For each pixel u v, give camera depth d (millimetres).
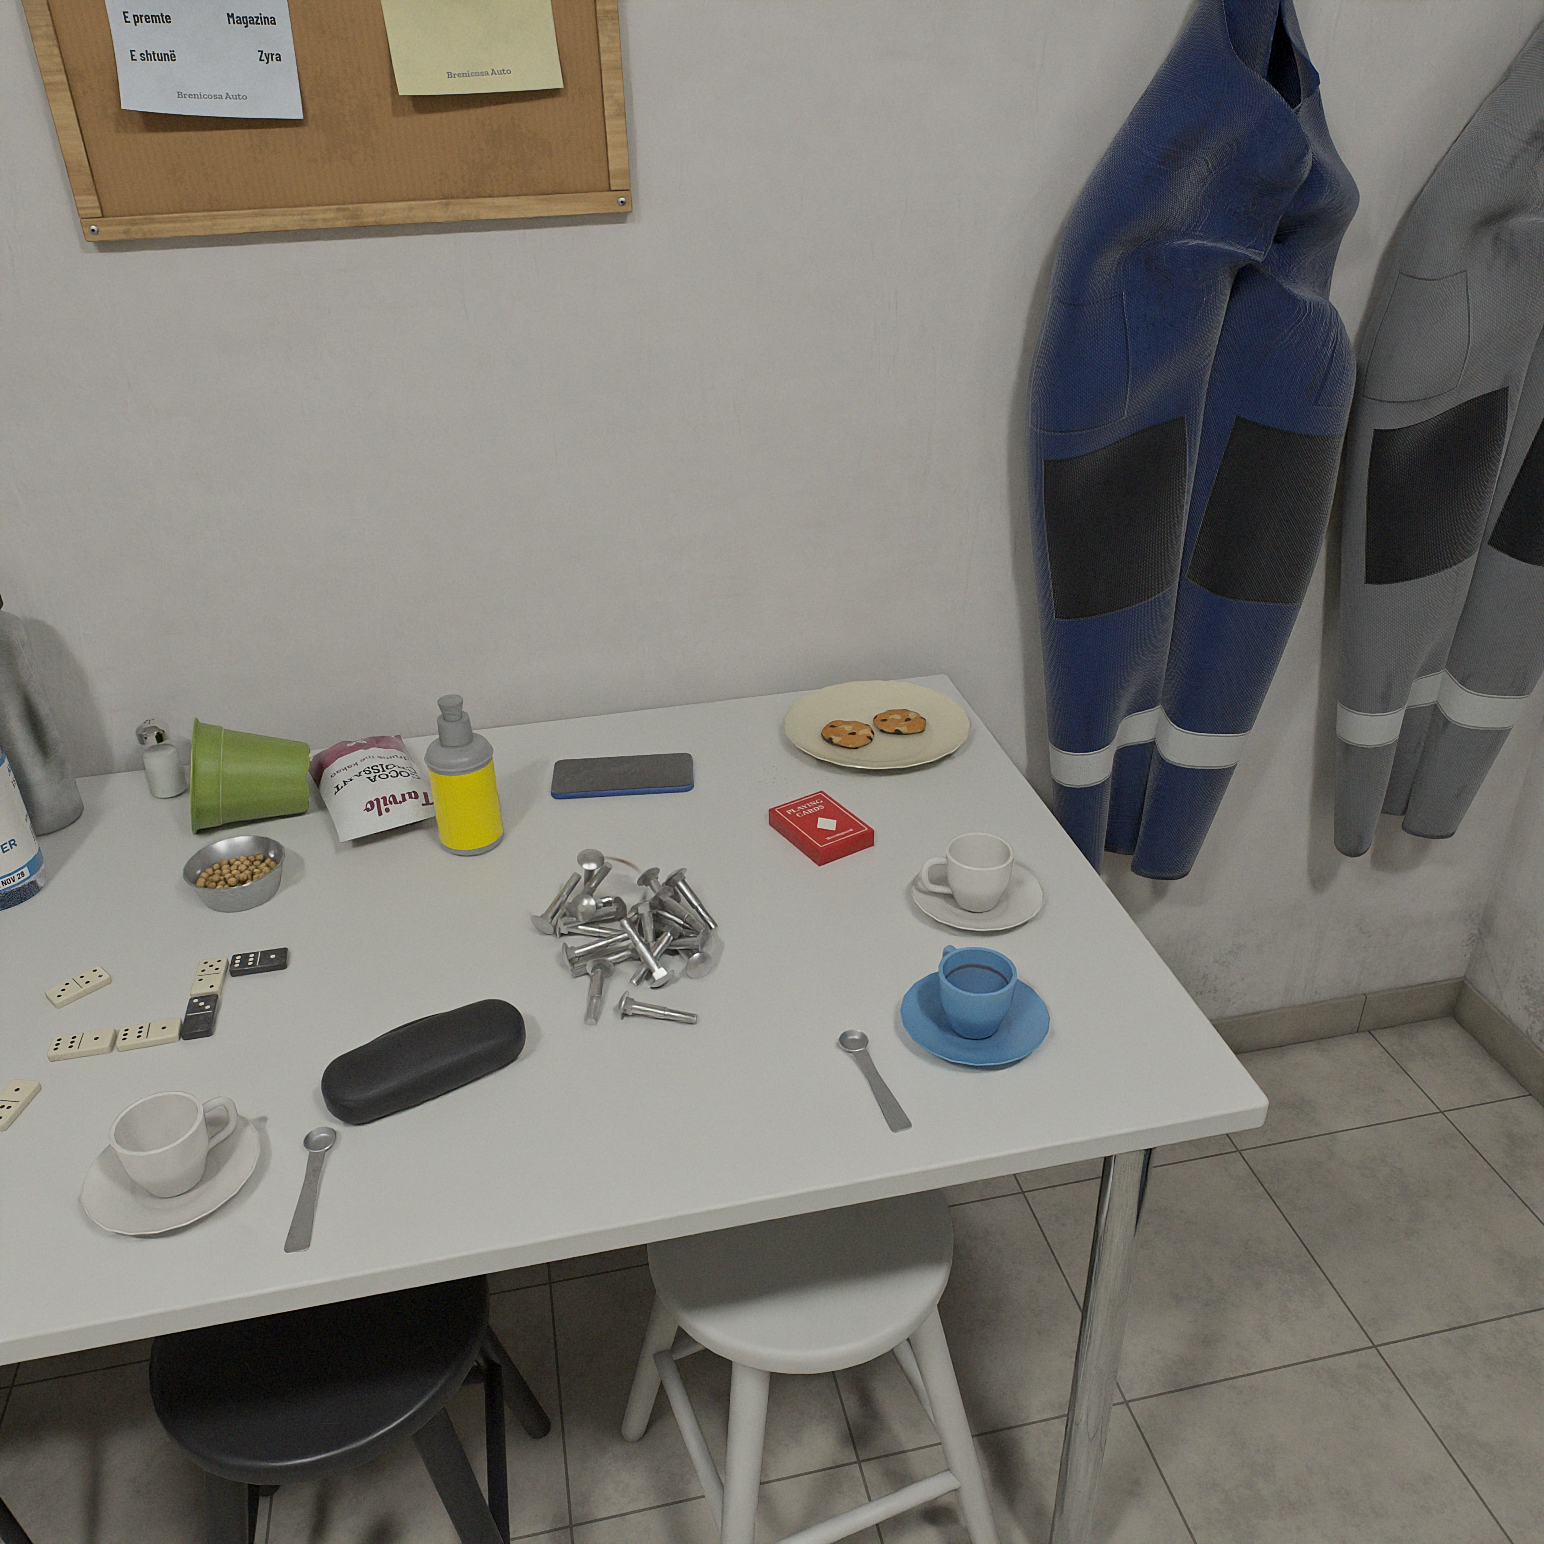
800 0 1248
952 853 1210
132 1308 864
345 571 1422
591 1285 1743
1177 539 1514
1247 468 1460
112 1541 1466
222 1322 878
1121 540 1484
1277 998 2060
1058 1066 1037
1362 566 1601
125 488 1333
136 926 1225
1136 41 1329
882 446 1481
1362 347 1504
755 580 1528
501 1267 909
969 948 1070
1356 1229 1792
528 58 1207
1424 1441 1530
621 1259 1778
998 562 1583
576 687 1546
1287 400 1417
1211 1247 1772
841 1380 1615
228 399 1313
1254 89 1257
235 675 1452
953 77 1309
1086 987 1118
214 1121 990
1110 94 1349
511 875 1282
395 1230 913
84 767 1467
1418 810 1792
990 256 1403
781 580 1535
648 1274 1756
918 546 1551
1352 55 1381
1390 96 1410
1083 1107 998
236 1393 1122
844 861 1289
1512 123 1343
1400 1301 1693
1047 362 1383
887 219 1362
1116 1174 1091
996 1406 1580
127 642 1409
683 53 1249
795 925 1202
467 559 1444
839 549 1531
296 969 1164
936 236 1381
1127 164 1283
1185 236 1341
